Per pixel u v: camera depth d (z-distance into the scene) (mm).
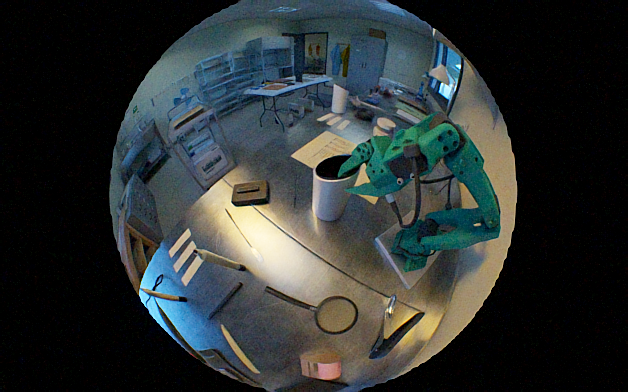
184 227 290
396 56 2112
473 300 66
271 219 325
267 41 1949
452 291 145
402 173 112
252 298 217
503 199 91
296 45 2967
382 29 1610
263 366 113
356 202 358
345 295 230
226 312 187
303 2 856
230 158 1527
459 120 405
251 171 413
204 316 166
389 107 832
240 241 288
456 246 116
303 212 338
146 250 739
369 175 152
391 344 112
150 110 1122
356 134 550
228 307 196
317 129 559
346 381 81
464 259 176
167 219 1163
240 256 268
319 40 4578
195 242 271
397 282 237
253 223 316
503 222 76
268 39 1917
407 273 235
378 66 2390
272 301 218
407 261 244
